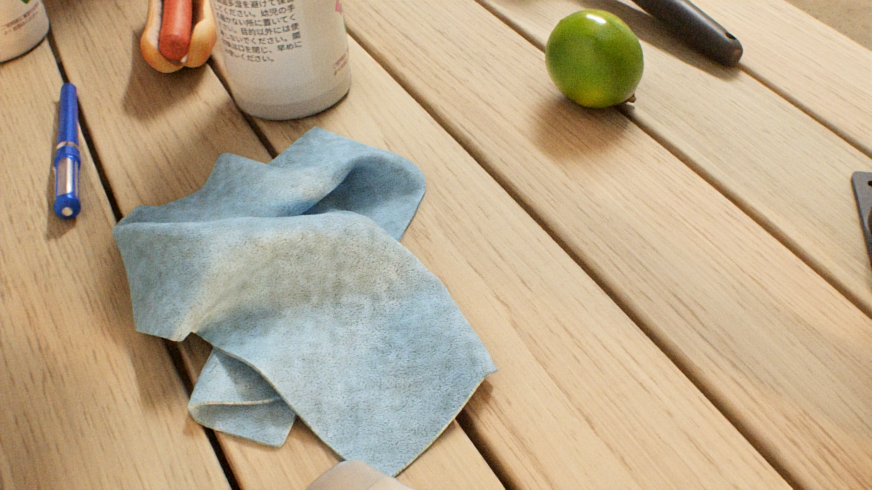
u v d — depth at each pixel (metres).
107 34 0.610
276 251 0.382
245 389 0.364
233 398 0.359
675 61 0.535
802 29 0.557
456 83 0.529
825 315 0.379
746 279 0.399
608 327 0.384
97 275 0.428
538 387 0.363
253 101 0.502
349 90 0.531
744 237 0.419
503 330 0.387
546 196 0.449
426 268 0.397
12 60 0.596
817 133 0.475
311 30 0.474
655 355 0.371
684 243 0.418
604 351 0.374
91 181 0.485
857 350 0.364
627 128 0.487
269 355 0.365
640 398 0.355
